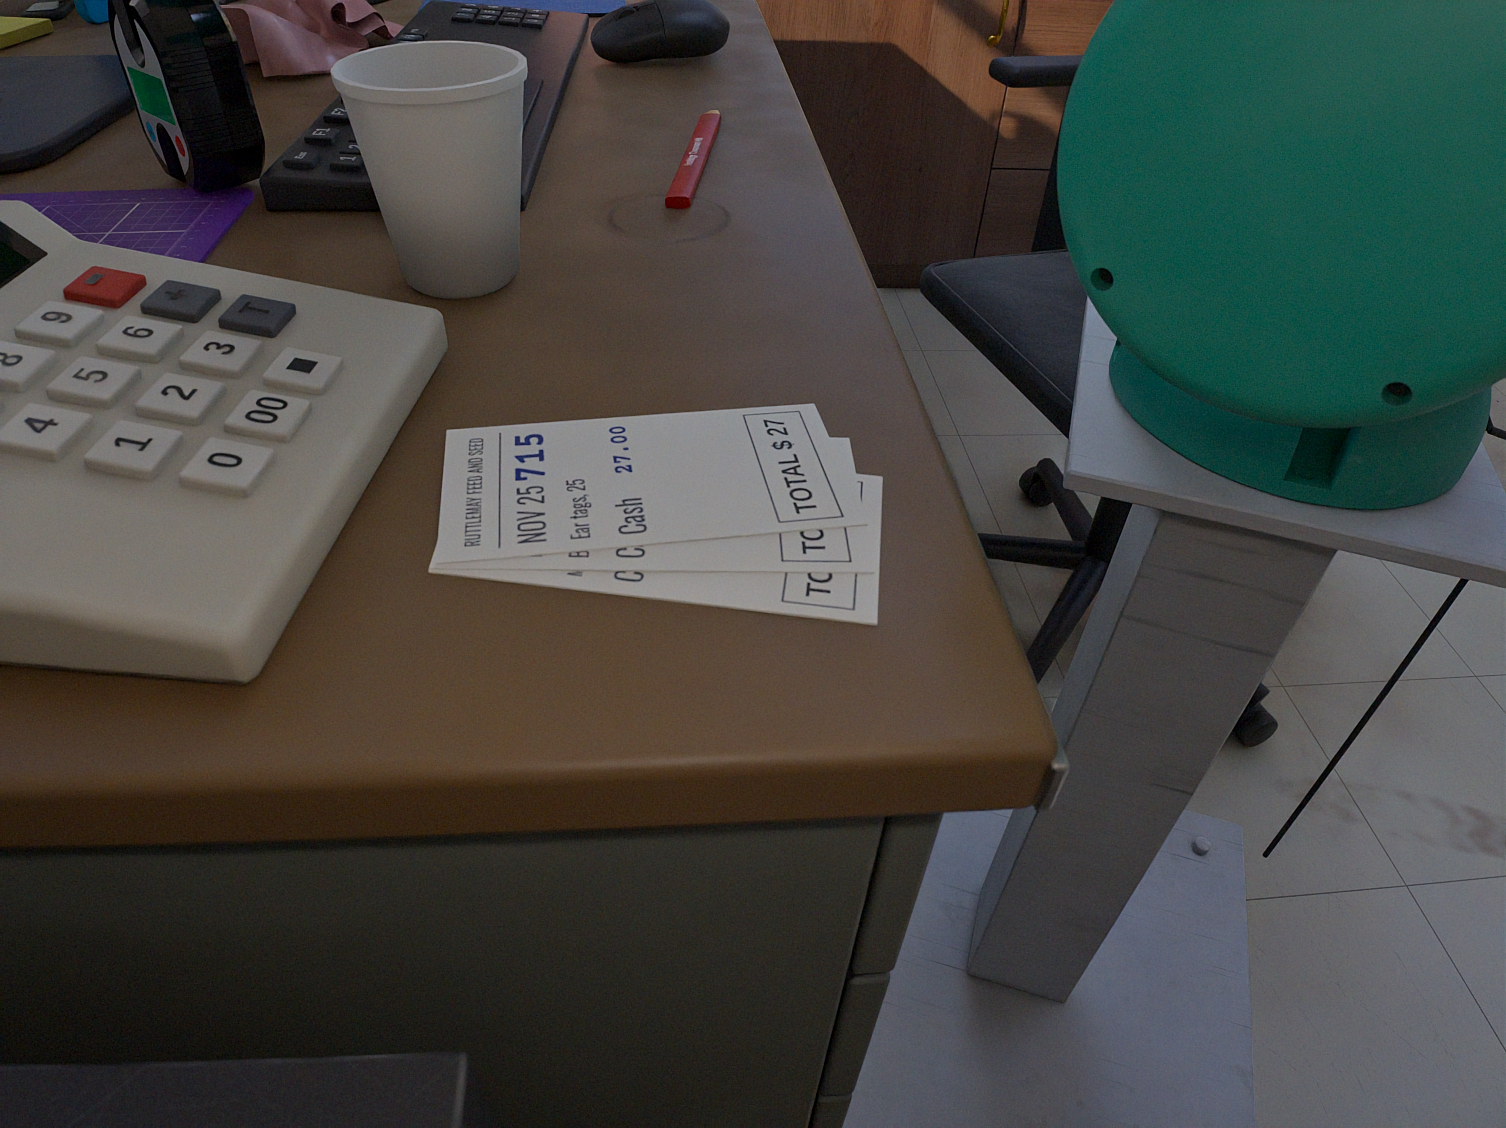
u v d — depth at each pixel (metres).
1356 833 1.112
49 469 0.275
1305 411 0.291
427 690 0.263
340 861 0.292
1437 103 0.230
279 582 0.266
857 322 0.433
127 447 0.283
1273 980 0.975
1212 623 0.598
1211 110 0.264
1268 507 0.472
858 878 0.323
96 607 0.243
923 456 0.356
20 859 0.280
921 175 1.944
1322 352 0.279
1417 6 0.223
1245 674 0.614
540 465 0.339
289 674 0.266
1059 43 1.789
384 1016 0.367
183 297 0.346
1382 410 0.277
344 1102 0.215
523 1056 0.402
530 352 0.402
